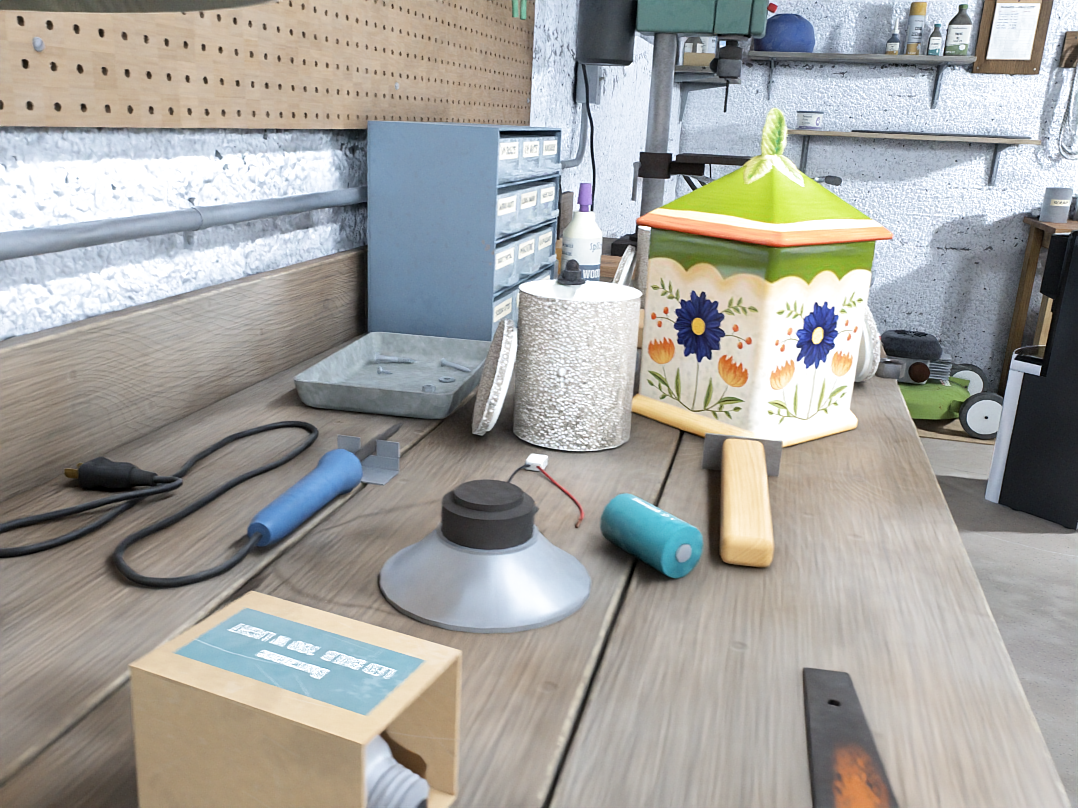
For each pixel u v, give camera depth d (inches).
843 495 29.26
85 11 10.21
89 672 18.46
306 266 41.12
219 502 26.48
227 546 23.89
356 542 24.44
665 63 76.40
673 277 34.19
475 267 44.12
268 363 38.87
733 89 176.16
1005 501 126.82
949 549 25.84
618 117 115.41
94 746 16.39
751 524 24.62
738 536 24.00
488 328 44.74
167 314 32.07
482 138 42.49
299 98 38.56
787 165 33.35
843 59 164.39
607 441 31.98
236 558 22.64
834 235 31.84
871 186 175.03
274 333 39.06
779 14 165.60
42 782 15.50
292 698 13.44
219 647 14.58
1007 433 125.43
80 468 26.71
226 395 36.13
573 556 23.98
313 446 31.18
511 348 31.37
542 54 78.16
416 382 38.67
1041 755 17.44
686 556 23.18
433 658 14.58
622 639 20.50
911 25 162.76
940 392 158.70
